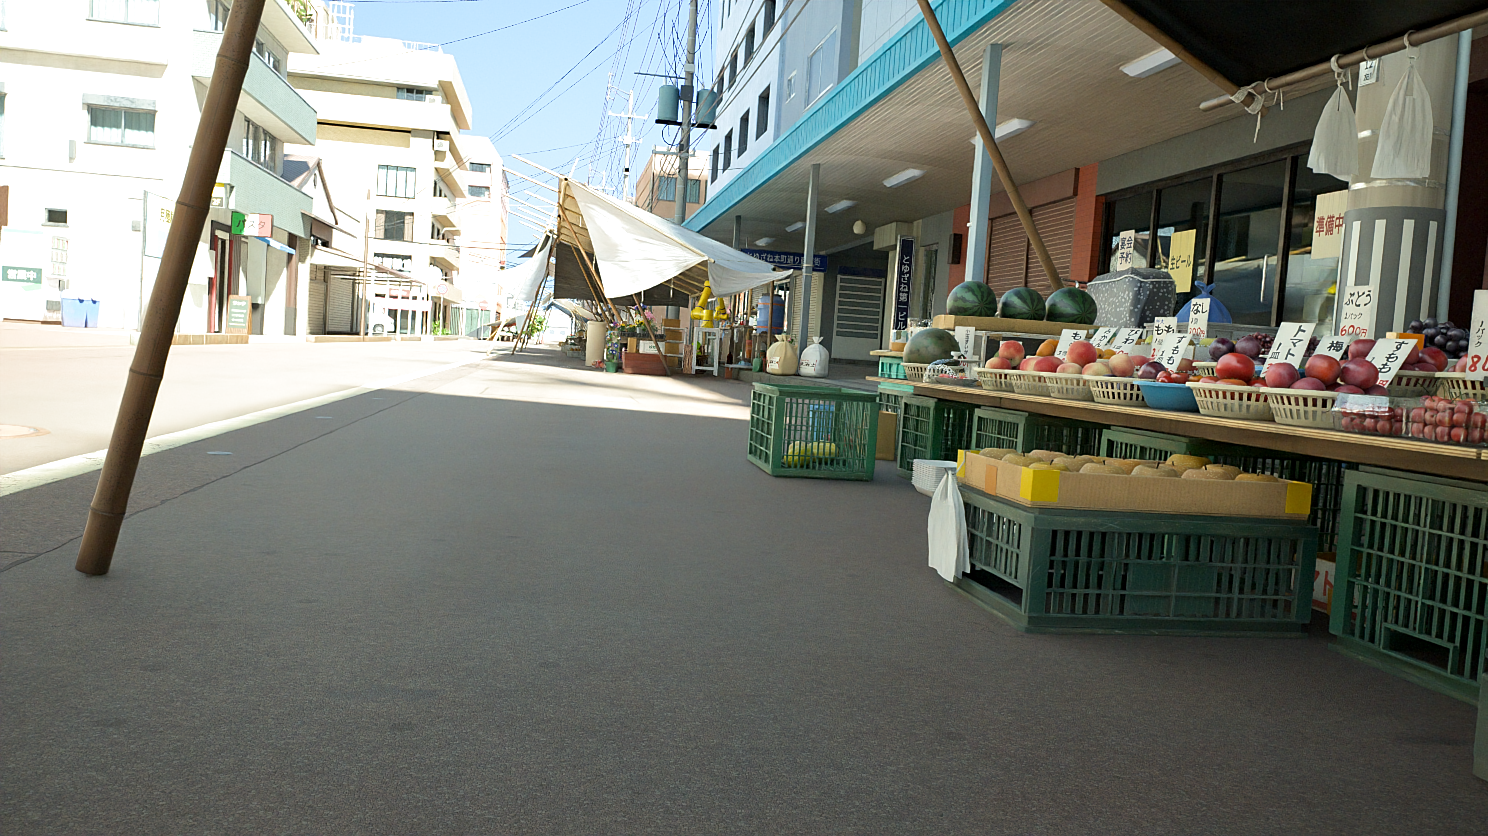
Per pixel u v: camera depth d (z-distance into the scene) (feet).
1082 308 12.895
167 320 5.565
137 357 5.556
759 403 13.350
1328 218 28.996
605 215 48.661
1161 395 7.157
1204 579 6.003
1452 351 7.005
